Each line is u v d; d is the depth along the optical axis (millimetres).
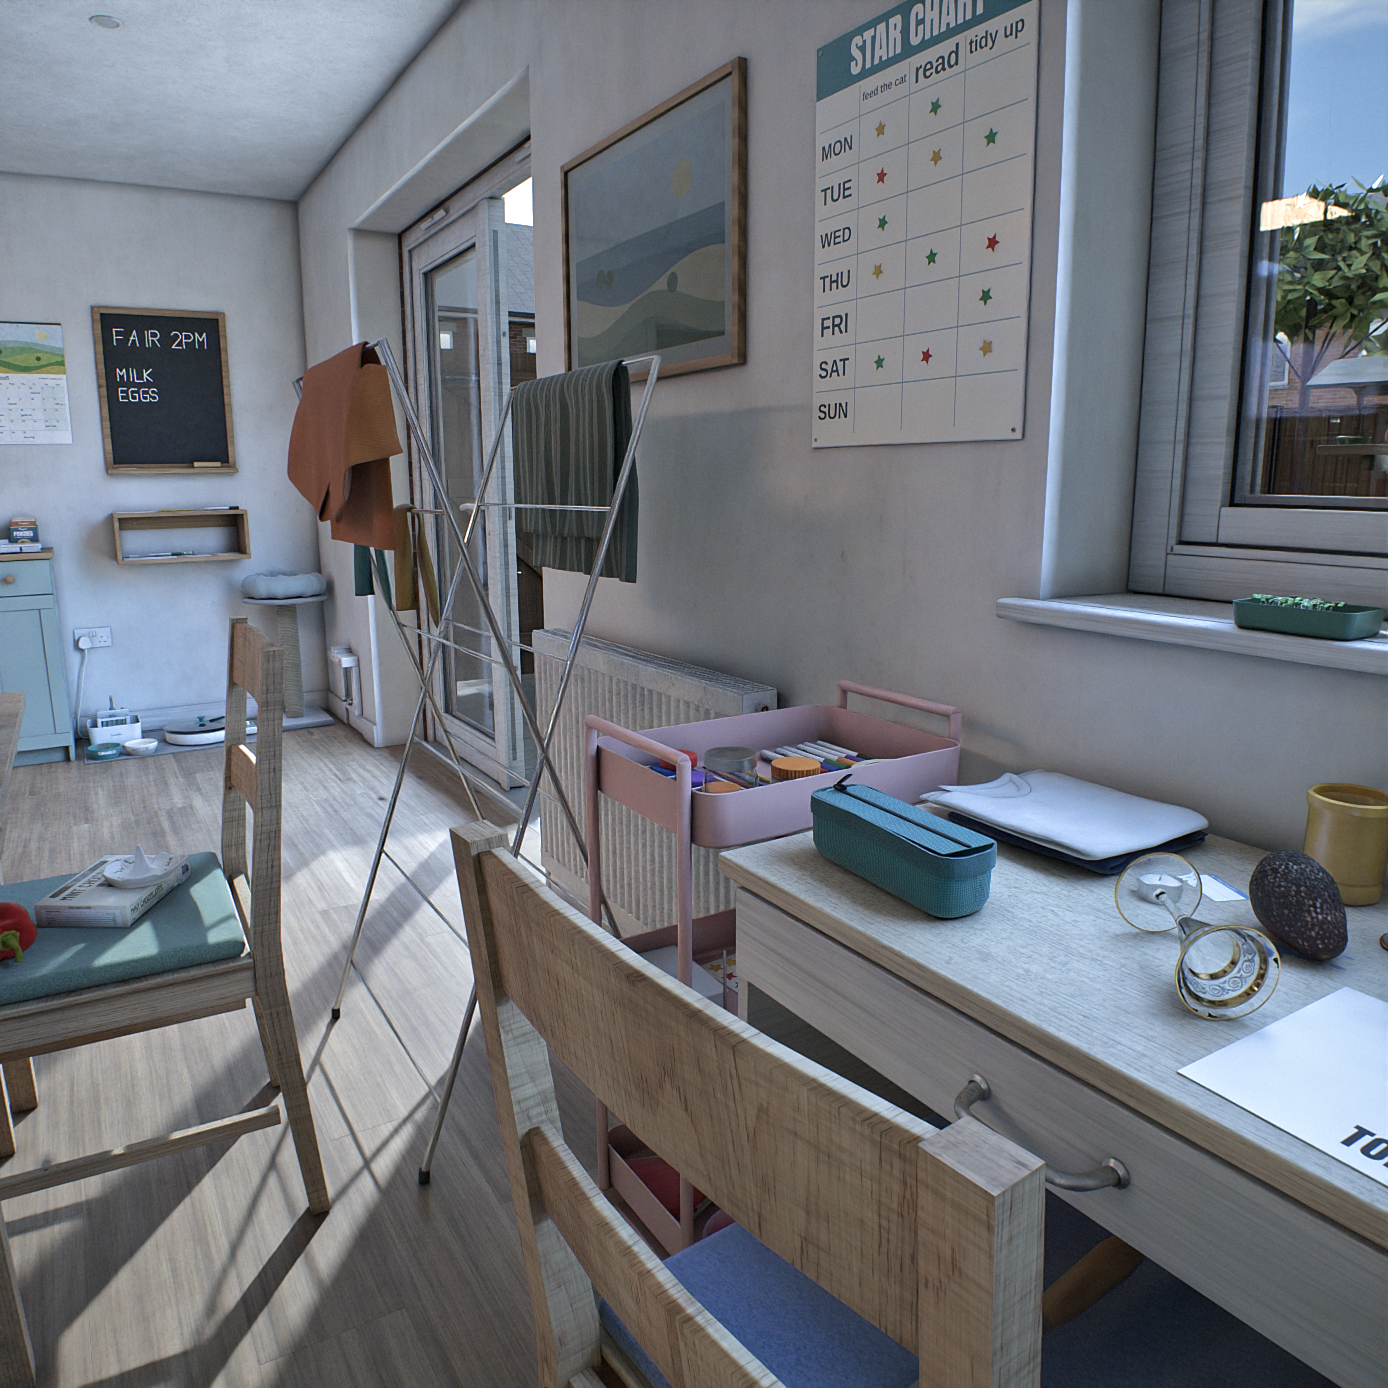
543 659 2345
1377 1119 570
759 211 1636
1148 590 1315
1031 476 1240
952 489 1354
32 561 3790
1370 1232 503
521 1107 662
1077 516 1264
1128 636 1108
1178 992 687
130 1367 1202
